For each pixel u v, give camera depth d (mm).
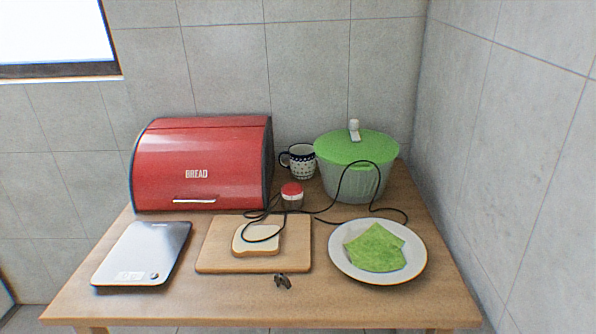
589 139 420
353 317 667
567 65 454
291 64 1086
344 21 1021
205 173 965
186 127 1059
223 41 1060
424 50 1027
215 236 874
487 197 670
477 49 699
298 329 1498
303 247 825
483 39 674
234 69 1100
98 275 767
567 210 459
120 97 1159
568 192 456
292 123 1180
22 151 1272
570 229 454
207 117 1124
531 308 540
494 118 639
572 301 453
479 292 711
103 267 787
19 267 1560
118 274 766
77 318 693
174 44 1070
